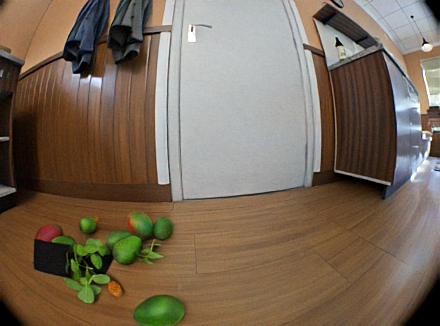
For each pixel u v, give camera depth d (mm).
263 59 828
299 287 225
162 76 735
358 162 699
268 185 889
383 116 489
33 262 149
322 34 833
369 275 157
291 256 341
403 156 442
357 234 335
